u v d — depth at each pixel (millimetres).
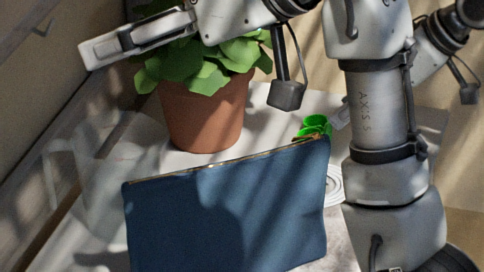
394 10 993
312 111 1927
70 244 1670
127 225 1484
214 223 1512
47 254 1654
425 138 1859
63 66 1766
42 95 1714
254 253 1561
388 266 1045
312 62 2447
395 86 1013
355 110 1023
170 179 1467
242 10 1009
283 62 1051
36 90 1693
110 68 1845
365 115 1017
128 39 1077
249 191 1512
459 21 1668
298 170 1527
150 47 1167
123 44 1079
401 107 1022
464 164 2469
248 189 1511
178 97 1769
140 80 1761
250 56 1727
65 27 1752
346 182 1042
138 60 1801
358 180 1035
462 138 2437
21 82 1646
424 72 1693
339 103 1944
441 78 2377
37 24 1588
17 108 1646
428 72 1691
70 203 1867
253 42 1756
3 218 1581
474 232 2552
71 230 1695
